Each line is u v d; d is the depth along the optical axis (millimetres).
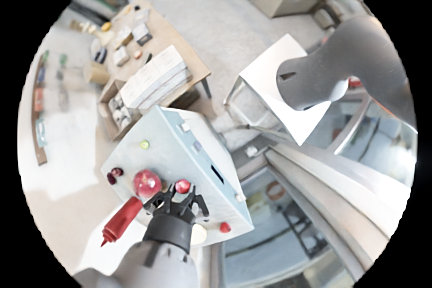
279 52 351
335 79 156
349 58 83
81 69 316
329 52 126
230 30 1049
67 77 207
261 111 1259
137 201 279
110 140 459
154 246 79
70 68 218
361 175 192
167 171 270
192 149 302
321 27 868
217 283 234
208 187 278
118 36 351
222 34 1065
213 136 842
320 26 869
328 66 151
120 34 349
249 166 911
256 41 1077
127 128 455
